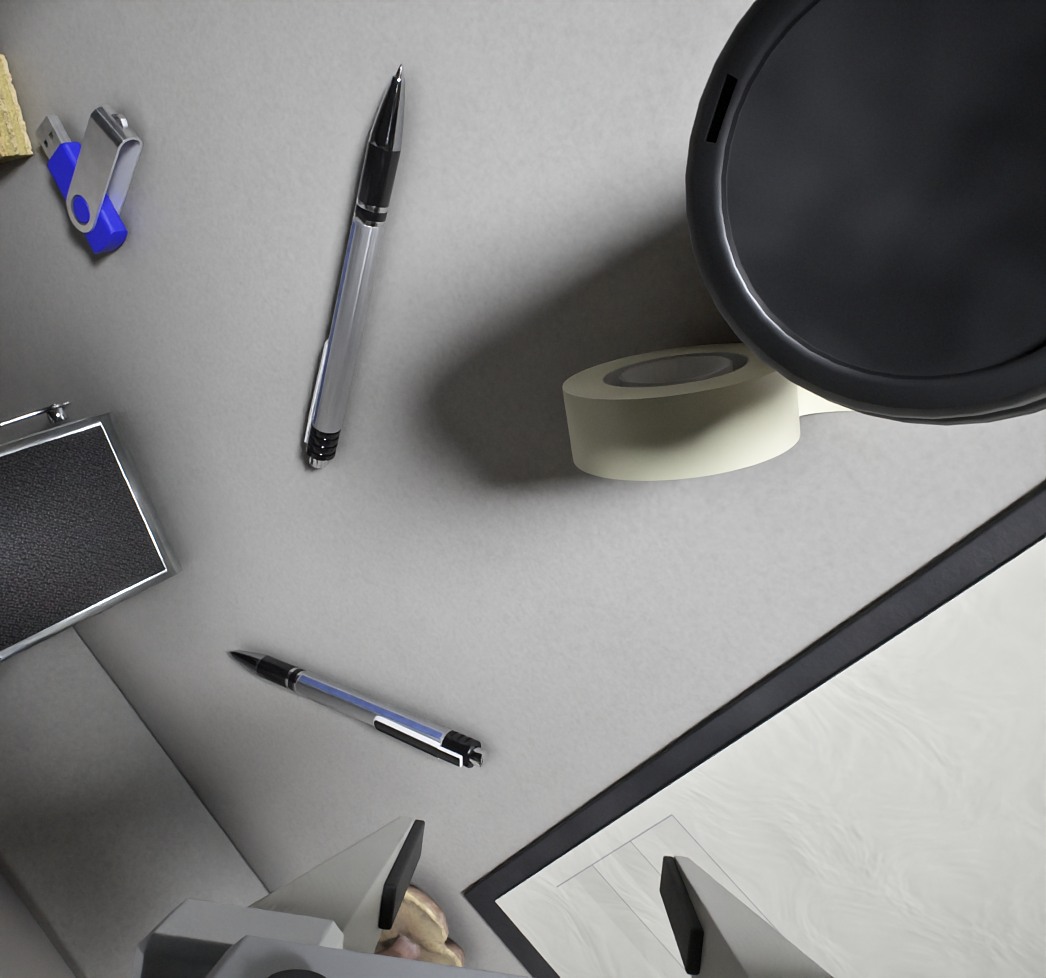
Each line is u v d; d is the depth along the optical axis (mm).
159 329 360
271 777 433
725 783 280
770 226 115
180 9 295
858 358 116
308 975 74
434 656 340
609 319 250
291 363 326
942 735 236
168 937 92
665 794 295
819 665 250
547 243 253
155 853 451
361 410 315
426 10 248
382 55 260
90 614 364
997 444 208
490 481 295
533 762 331
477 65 245
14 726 444
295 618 379
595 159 237
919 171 105
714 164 113
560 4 227
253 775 442
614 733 304
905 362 113
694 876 152
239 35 286
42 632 348
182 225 331
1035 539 208
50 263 384
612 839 316
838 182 109
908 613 231
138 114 323
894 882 259
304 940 95
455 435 296
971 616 221
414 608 336
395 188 274
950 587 223
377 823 399
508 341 271
